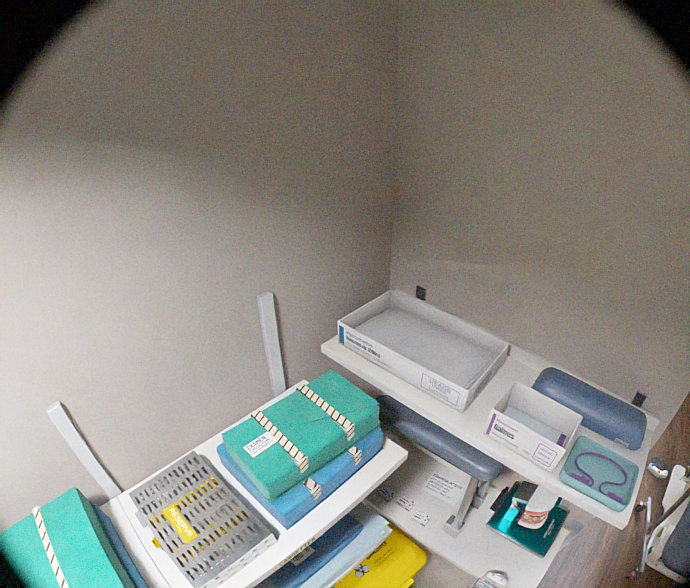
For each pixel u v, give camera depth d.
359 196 0.700
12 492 0.347
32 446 0.373
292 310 0.695
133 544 0.441
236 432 0.530
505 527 0.686
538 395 0.558
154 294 0.474
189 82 0.372
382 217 0.777
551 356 0.665
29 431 0.365
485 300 0.728
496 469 0.635
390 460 0.614
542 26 0.393
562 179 0.513
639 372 0.533
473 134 0.587
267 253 0.598
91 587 0.281
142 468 0.555
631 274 0.489
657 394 0.514
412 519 0.870
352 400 0.590
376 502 0.924
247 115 0.460
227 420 0.676
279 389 0.735
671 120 0.328
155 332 0.497
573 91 0.424
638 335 0.514
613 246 0.496
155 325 0.493
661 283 0.452
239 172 0.496
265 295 0.617
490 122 0.554
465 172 0.636
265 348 0.674
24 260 0.305
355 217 0.717
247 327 0.630
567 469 0.493
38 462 0.385
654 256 0.446
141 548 0.438
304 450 0.510
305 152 0.564
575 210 0.521
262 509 0.529
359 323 0.787
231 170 0.485
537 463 0.505
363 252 0.778
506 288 0.682
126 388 0.487
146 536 0.458
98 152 0.330
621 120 0.392
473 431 0.574
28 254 0.307
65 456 0.425
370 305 0.792
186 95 0.380
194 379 0.583
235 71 0.410
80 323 0.397
